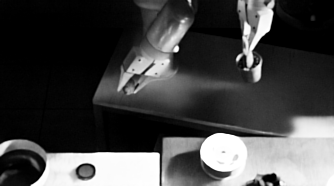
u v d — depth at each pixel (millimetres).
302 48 2884
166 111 1951
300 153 1645
